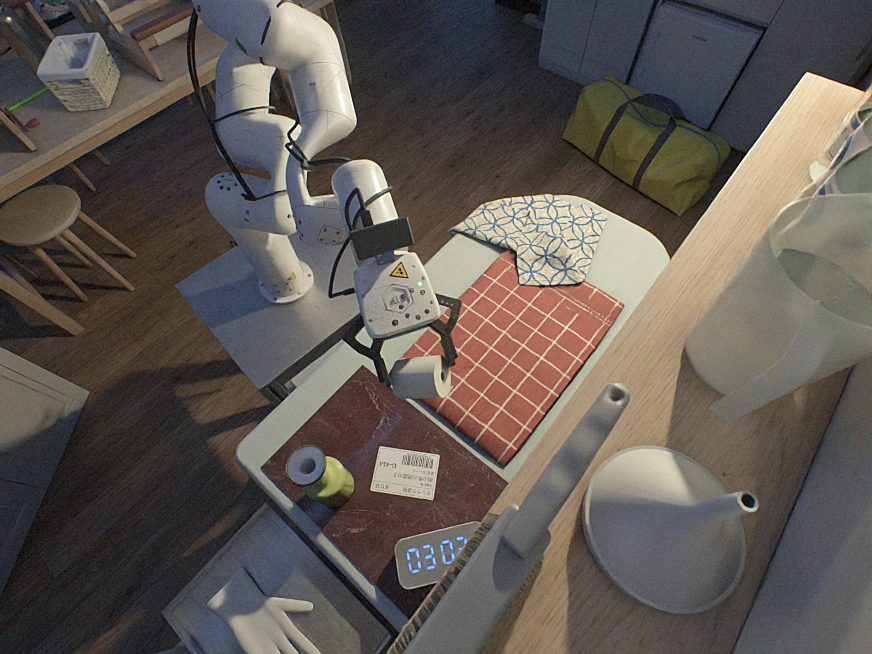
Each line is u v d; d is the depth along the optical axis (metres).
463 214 2.258
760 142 0.570
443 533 0.729
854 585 0.258
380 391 0.892
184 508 1.598
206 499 1.611
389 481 0.806
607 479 0.353
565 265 0.995
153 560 1.518
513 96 2.721
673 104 2.040
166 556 1.523
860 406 0.368
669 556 0.302
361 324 0.589
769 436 0.386
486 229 1.084
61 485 1.647
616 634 0.320
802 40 1.889
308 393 0.896
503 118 2.621
